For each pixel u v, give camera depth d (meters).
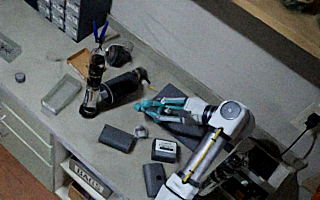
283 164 1.127
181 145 1.108
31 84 1.141
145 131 1.090
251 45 0.959
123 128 1.109
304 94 0.943
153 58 1.257
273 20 0.657
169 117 0.967
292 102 0.985
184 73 1.195
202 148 0.816
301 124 1.003
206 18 1.005
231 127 0.784
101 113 1.124
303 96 0.949
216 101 1.174
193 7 1.012
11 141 1.644
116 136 1.046
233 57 1.027
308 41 0.637
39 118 1.087
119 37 1.297
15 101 1.206
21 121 1.317
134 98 1.171
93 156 1.047
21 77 1.126
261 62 0.972
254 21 0.908
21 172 1.927
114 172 1.031
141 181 1.029
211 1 0.958
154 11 1.127
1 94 1.268
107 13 1.278
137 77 1.185
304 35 0.643
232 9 0.929
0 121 1.540
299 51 0.875
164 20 1.122
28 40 1.229
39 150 1.399
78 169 1.387
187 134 1.117
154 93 1.193
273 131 1.103
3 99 1.291
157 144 1.056
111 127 1.058
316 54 0.641
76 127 1.087
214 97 1.169
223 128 0.790
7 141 1.704
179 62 1.197
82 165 1.411
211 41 1.045
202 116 0.905
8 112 1.357
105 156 1.052
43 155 1.406
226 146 1.094
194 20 1.039
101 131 1.092
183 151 1.098
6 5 1.295
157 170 1.017
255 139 1.153
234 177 1.025
